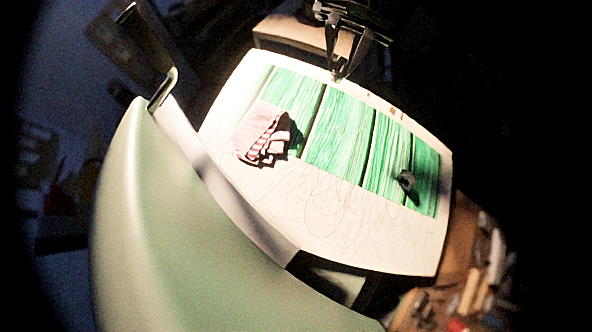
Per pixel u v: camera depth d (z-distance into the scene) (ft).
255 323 0.190
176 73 0.596
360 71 5.301
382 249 0.801
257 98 1.125
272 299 0.309
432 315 0.607
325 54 1.633
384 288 2.673
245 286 0.294
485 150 3.372
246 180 0.952
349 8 0.533
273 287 0.371
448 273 0.825
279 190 0.938
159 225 0.220
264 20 1.769
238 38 5.168
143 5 1.288
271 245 0.626
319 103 1.114
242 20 4.257
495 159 2.700
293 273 0.904
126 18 0.185
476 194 3.587
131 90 2.033
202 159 0.742
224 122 1.072
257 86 1.159
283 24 1.721
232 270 0.318
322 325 0.284
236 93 1.148
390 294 2.314
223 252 0.361
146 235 0.169
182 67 3.562
